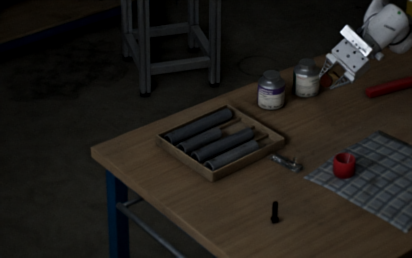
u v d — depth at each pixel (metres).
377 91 2.961
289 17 5.249
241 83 4.673
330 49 4.962
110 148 2.723
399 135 2.797
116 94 4.574
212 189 2.573
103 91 4.595
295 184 2.596
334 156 2.703
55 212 3.839
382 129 2.821
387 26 2.656
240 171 2.641
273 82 2.878
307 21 5.213
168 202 2.525
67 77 4.696
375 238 2.417
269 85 2.872
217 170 2.592
